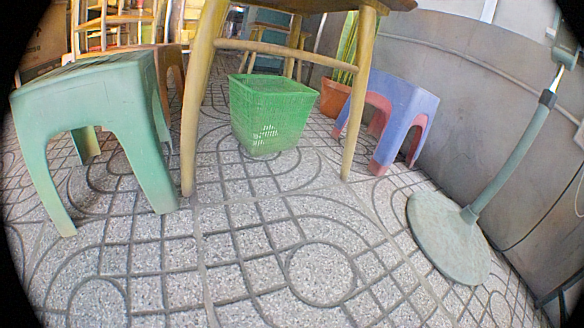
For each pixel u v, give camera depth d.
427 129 0.636
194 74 0.243
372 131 0.925
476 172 0.541
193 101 0.265
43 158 0.105
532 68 0.268
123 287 0.170
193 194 0.363
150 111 0.234
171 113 0.625
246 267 0.277
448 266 0.327
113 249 0.205
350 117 0.438
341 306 0.256
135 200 0.297
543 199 0.297
